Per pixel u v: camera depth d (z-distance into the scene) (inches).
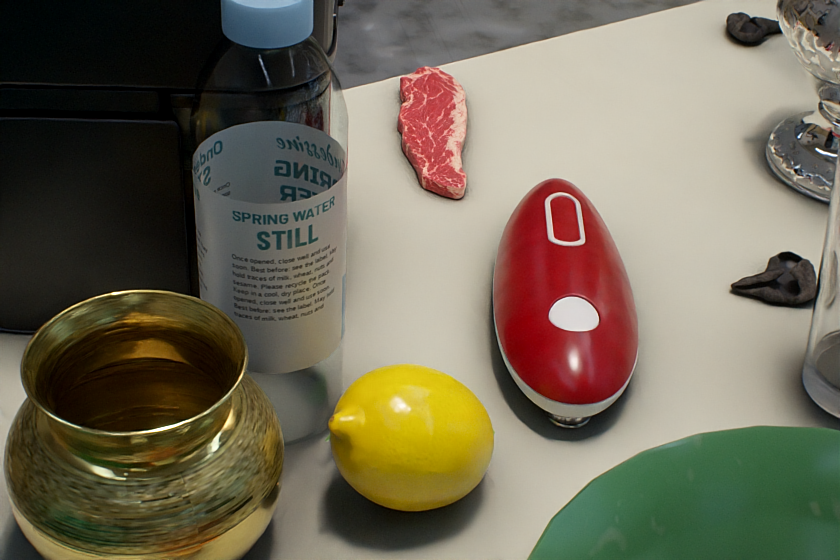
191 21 23.07
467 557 23.09
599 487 20.79
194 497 20.32
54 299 26.54
